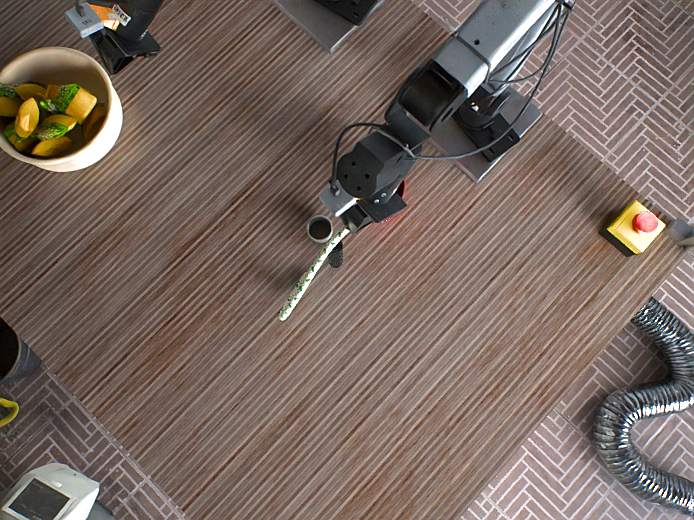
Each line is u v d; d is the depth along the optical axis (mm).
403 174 741
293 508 940
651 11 1986
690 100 1924
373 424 965
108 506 1679
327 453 956
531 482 1695
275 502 942
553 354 988
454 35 645
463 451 958
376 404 971
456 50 649
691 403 1648
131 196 1039
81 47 1094
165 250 1020
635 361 1762
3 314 998
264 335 993
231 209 1035
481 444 960
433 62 658
